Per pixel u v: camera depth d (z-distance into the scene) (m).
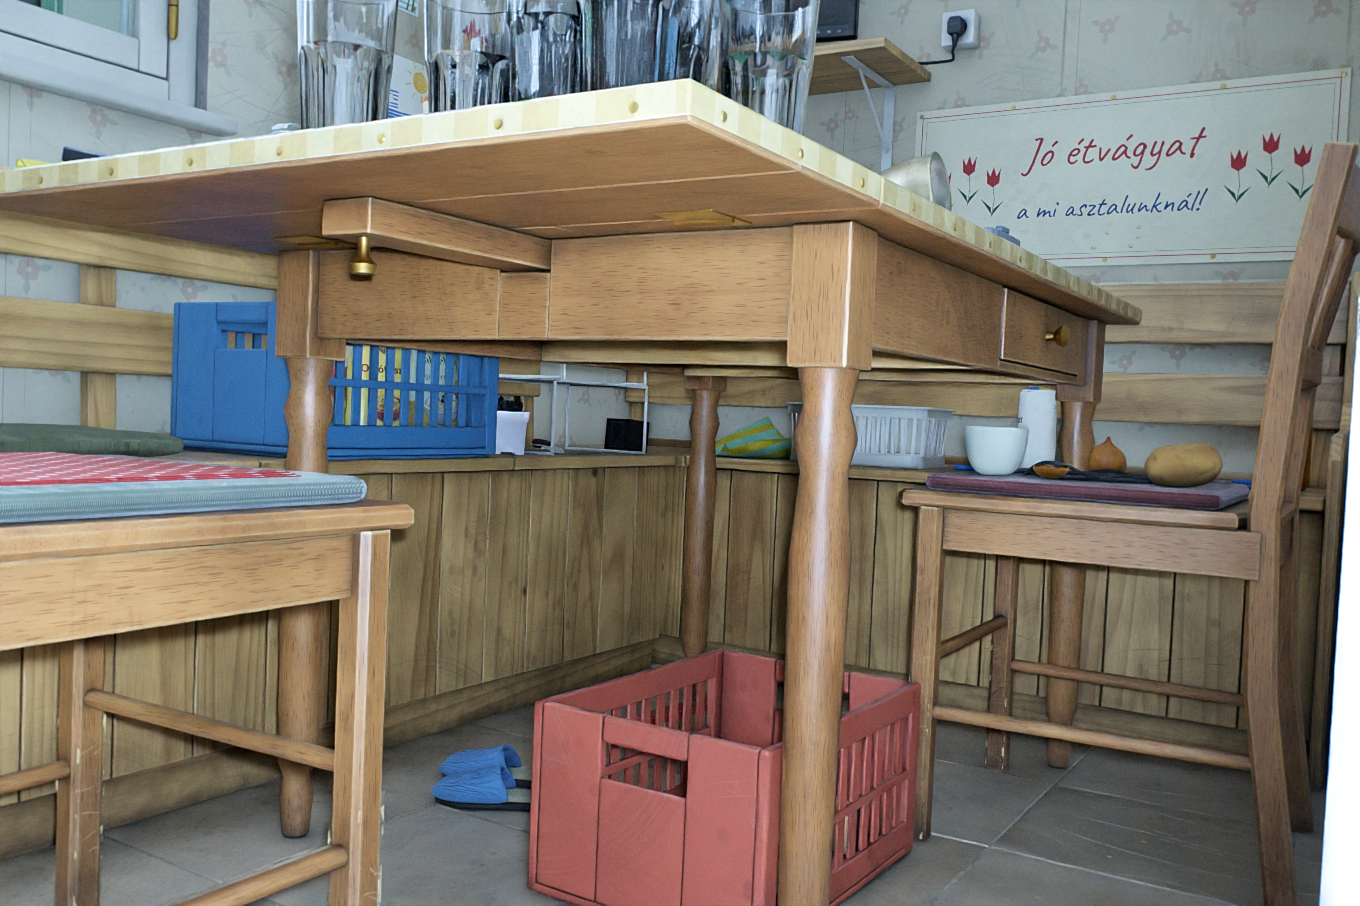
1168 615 1.960
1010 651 1.846
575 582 2.200
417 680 1.858
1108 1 2.421
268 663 1.610
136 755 1.447
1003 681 1.848
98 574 0.758
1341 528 1.893
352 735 0.952
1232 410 2.249
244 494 0.875
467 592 1.946
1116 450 2.130
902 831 1.445
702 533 2.223
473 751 1.695
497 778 1.573
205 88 1.936
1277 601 1.327
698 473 2.219
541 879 1.293
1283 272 2.254
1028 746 2.005
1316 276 1.300
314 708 1.437
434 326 1.298
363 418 1.761
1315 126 2.220
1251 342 2.238
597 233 1.165
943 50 2.609
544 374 2.726
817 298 1.036
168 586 0.803
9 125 1.666
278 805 1.554
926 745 1.521
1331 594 1.809
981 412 2.509
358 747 0.953
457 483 1.910
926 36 2.629
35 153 1.699
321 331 1.395
